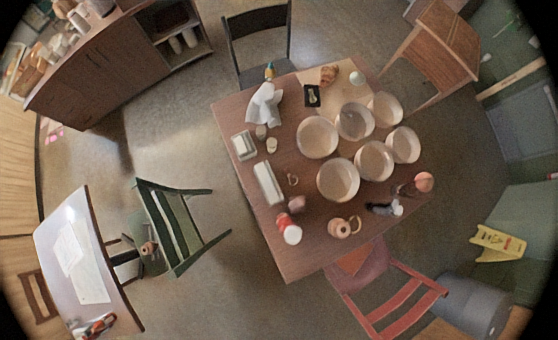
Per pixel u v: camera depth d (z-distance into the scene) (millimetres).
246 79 1020
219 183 1371
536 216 674
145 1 717
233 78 1518
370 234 601
